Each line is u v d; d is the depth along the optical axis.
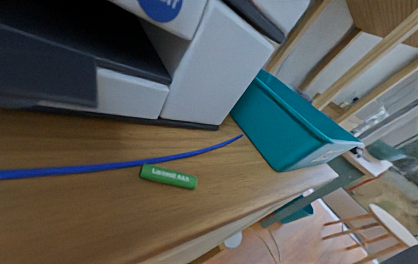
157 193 0.113
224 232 0.296
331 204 1.884
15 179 0.083
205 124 0.196
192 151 0.156
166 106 0.149
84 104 0.071
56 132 0.109
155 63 0.143
